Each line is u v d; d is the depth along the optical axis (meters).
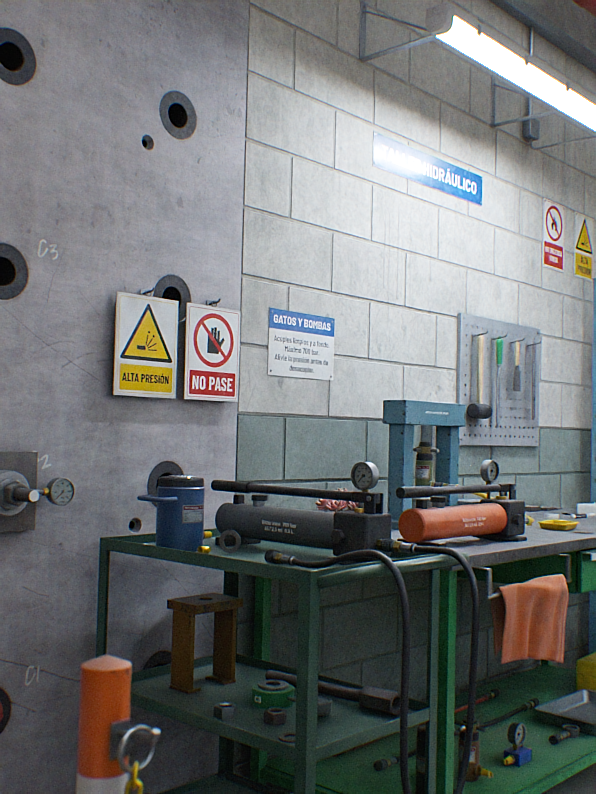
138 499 2.179
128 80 2.376
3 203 2.111
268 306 2.748
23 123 2.151
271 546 2.334
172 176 2.481
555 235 4.091
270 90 2.764
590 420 4.339
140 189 2.401
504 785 2.523
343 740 1.832
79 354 2.258
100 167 2.309
